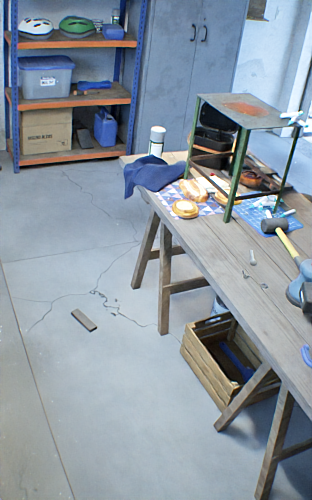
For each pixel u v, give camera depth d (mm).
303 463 1882
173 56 3456
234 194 1804
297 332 1437
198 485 1762
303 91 4498
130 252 2905
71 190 3398
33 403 1972
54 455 1790
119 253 2884
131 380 2144
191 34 3402
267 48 4222
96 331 2358
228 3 3358
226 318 2301
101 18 3469
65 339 2289
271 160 4240
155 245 2993
